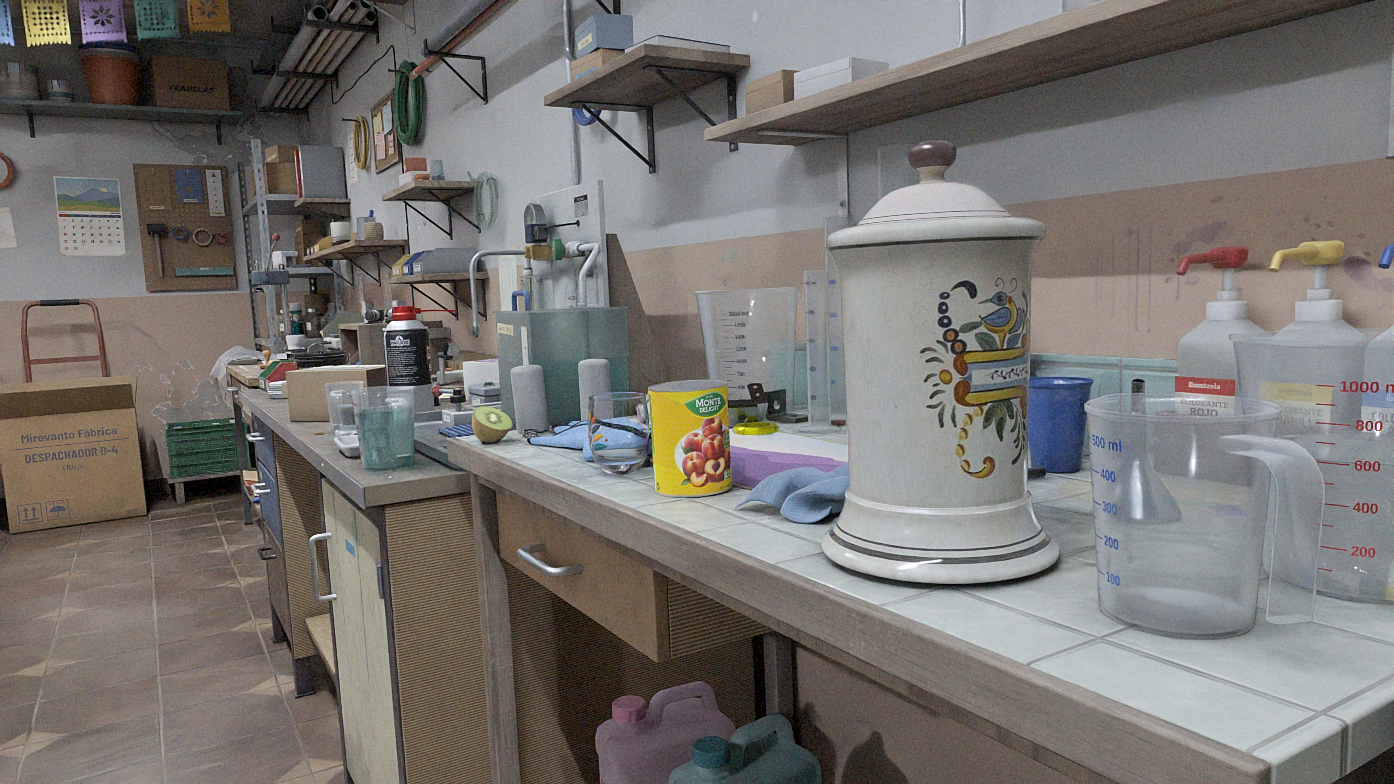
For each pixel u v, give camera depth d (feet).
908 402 1.932
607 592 3.241
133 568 12.567
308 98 16.112
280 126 17.997
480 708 4.608
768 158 5.055
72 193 16.366
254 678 8.674
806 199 4.807
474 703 4.590
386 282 12.973
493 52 8.521
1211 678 1.440
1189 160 3.064
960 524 1.927
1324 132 2.713
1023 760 3.915
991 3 3.688
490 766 4.659
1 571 12.696
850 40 4.408
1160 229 3.173
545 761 4.813
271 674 8.751
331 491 5.539
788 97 4.217
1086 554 2.099
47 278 16.284
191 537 14.142
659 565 2.737
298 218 18.289
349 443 5.325
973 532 1.924
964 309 1.877
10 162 15.855
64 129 16.243
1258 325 2.925
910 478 1.953
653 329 6.373
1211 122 2.991
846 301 2.043
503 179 8.611
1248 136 2.897
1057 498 2.631
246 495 14.752
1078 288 3.471
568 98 5.741
